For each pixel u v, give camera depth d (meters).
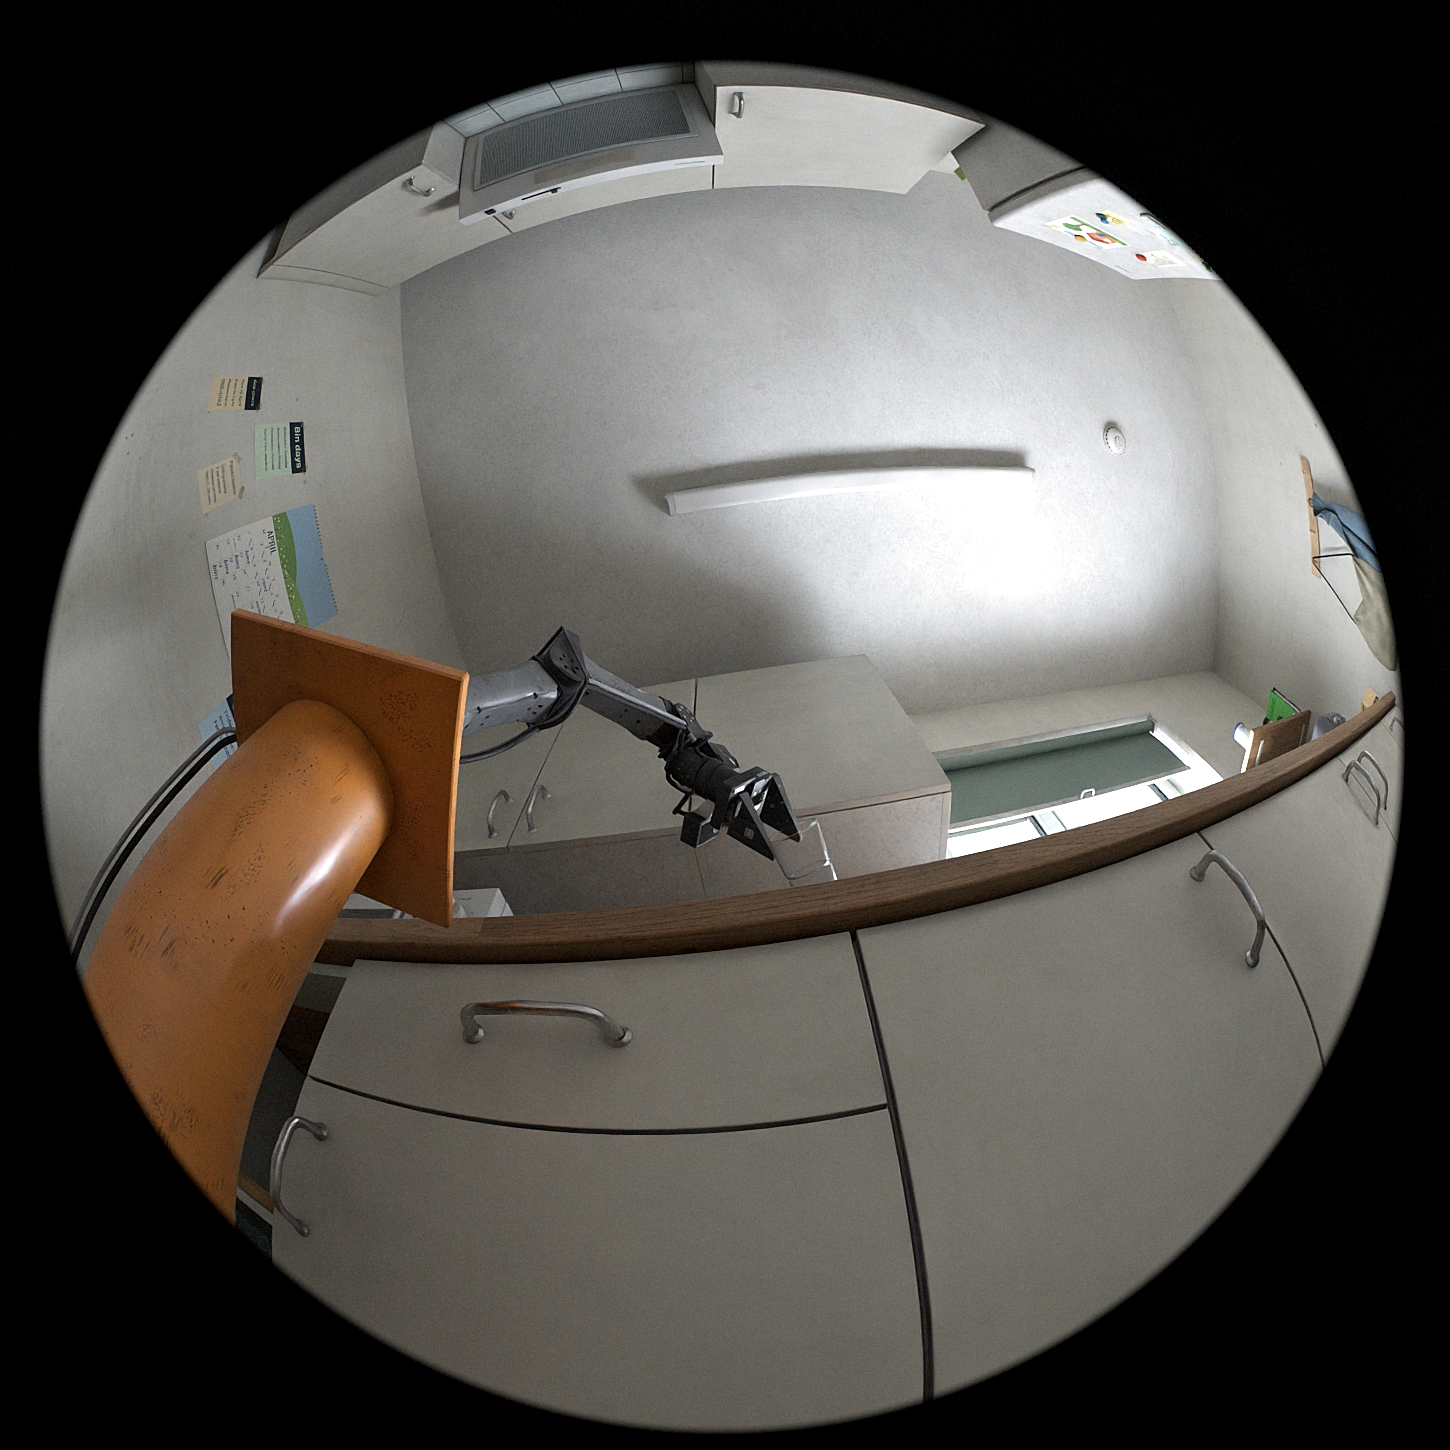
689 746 0.933
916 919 0.446
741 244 1.206
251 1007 0.171
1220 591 1.683
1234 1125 0.147
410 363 1.329
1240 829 0.400
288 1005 0.213
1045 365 1.351
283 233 0.316
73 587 0.217
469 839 1.134
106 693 0.373
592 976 0.448
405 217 0.599
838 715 1.355
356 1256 0.167
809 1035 0.368
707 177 0.867
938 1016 0.357
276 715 0.305
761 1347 0.149
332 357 0.922
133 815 0.438
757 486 1.560
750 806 0.796
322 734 0.304
